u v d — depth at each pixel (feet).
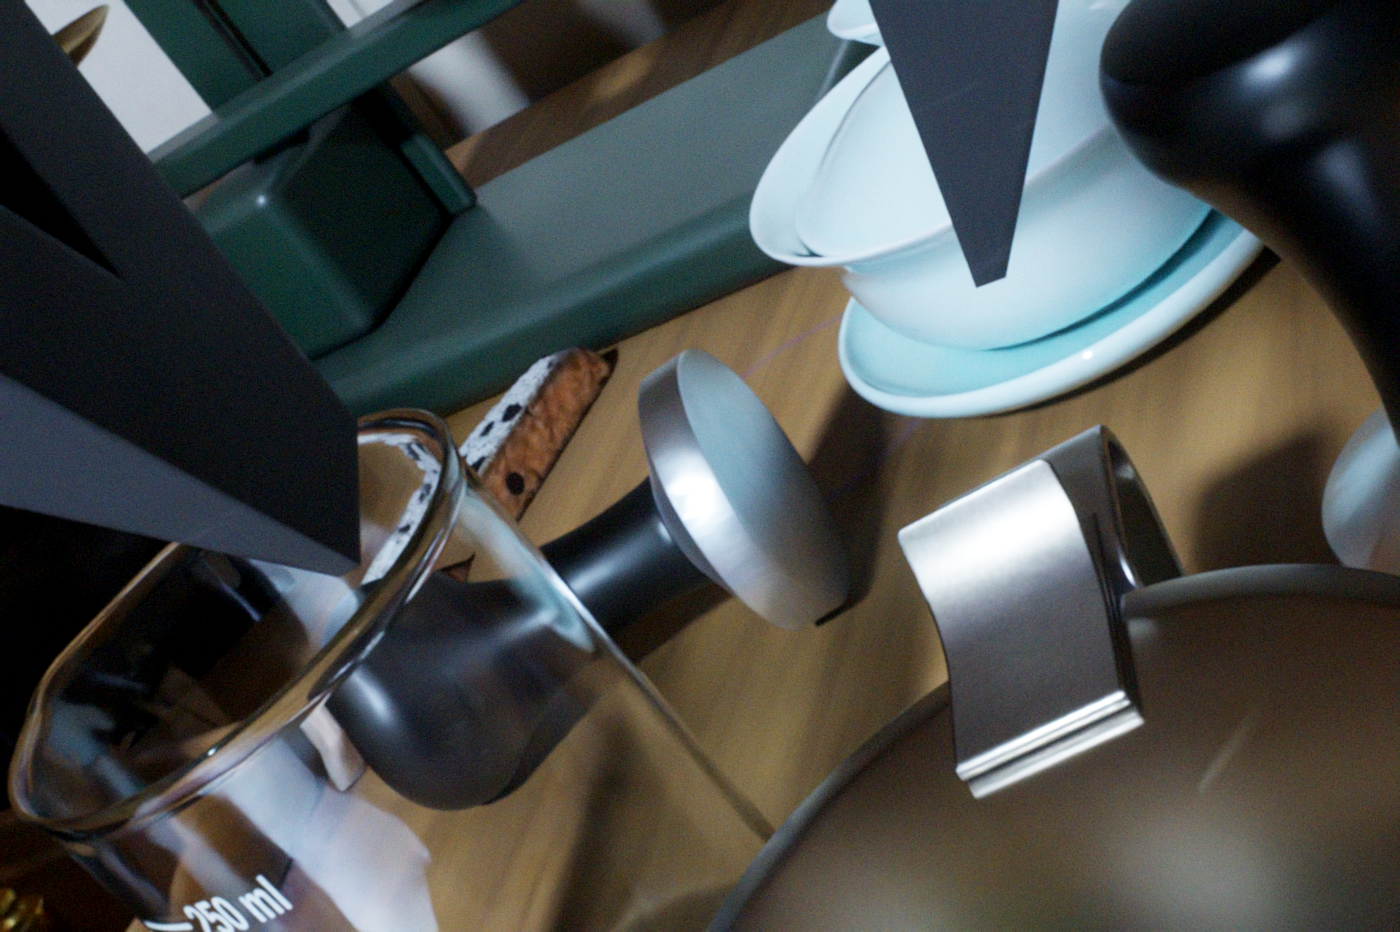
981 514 0.681
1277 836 0.540
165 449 0.293
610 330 1.631
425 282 1.856
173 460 0.294
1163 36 0.752
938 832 0.626
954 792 0.636
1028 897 0.581
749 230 1.530
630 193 1.698
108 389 0.287
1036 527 0.674
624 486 1.437
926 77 0.260
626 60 2.335
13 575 1.552
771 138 1.595
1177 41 0.742
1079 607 0.655
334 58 1.709
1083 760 0.612
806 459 1.305
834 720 1.059
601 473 1.478
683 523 1.054
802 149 1.301
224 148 1.803
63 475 0.288
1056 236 1.091
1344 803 0.534
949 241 1.085
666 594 1.130
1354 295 0.790
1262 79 0.704
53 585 1.569
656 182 1.680
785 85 1.677
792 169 1.287
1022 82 0.265
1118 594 0.682
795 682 1.110
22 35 0.308
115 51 2.670
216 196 1.837
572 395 1.570
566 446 1.556
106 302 0.296
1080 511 0.712
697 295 1.584
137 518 0.302
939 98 0.264
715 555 1.054
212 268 0.329
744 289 1.586
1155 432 1.088
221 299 0.327
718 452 1.073
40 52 0.310
